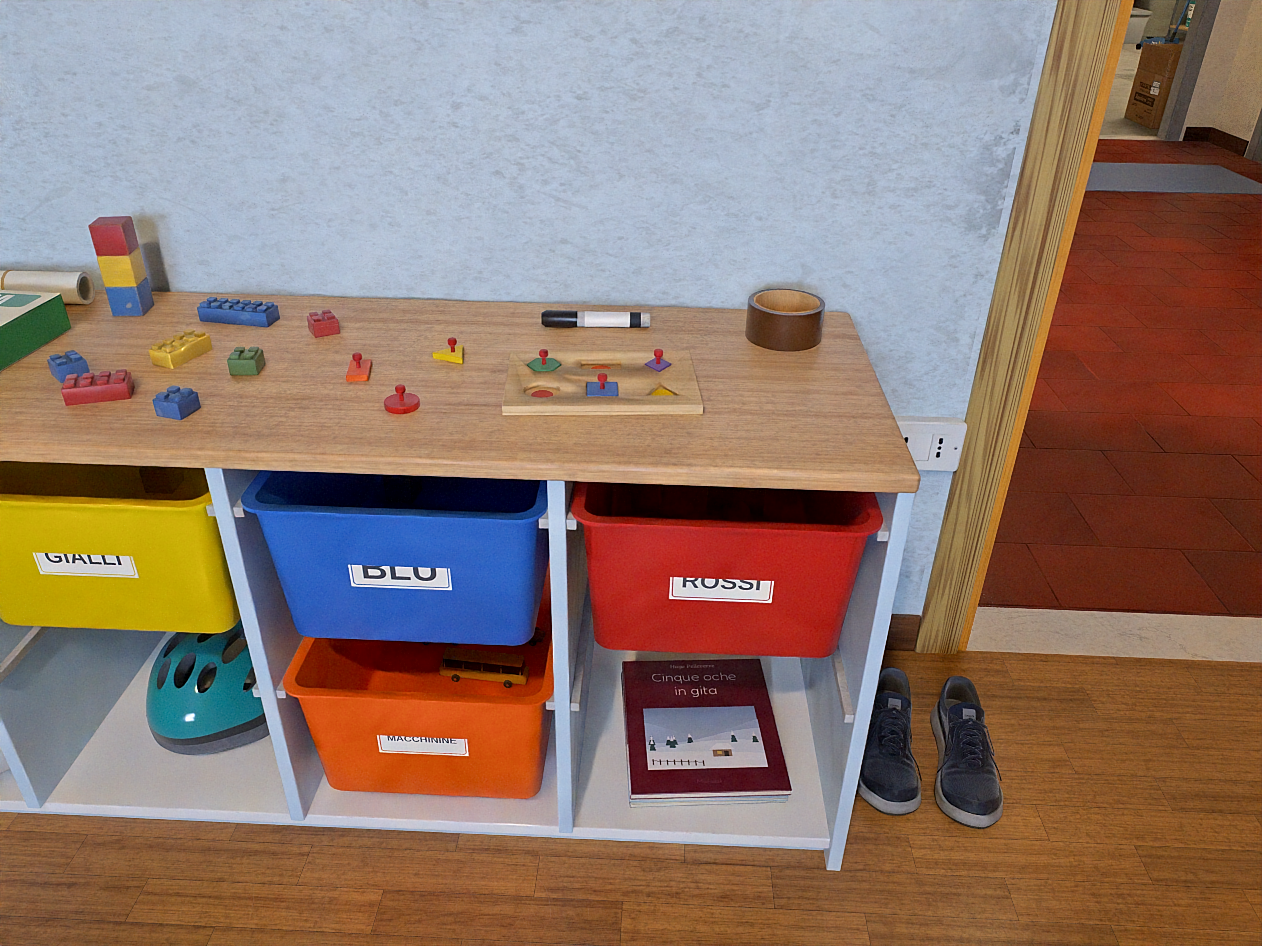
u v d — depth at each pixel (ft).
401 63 3.789
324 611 3.442
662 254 4.141
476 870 3.954
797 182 3.959
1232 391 8.167
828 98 3.787
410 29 3.724
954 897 3.880
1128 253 11.572
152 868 3.937
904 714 4.423
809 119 3.830
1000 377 4.325
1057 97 3.712
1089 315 9.707
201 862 3.966
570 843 4.076
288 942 3.664
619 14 3.664
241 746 4.315
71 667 4.173
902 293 4.184
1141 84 19.142
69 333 3.835
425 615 3.431
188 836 4.076
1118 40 3.632
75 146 4.013
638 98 3.818
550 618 4.933
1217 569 5.895
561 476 3.009
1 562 3.376
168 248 4.225
